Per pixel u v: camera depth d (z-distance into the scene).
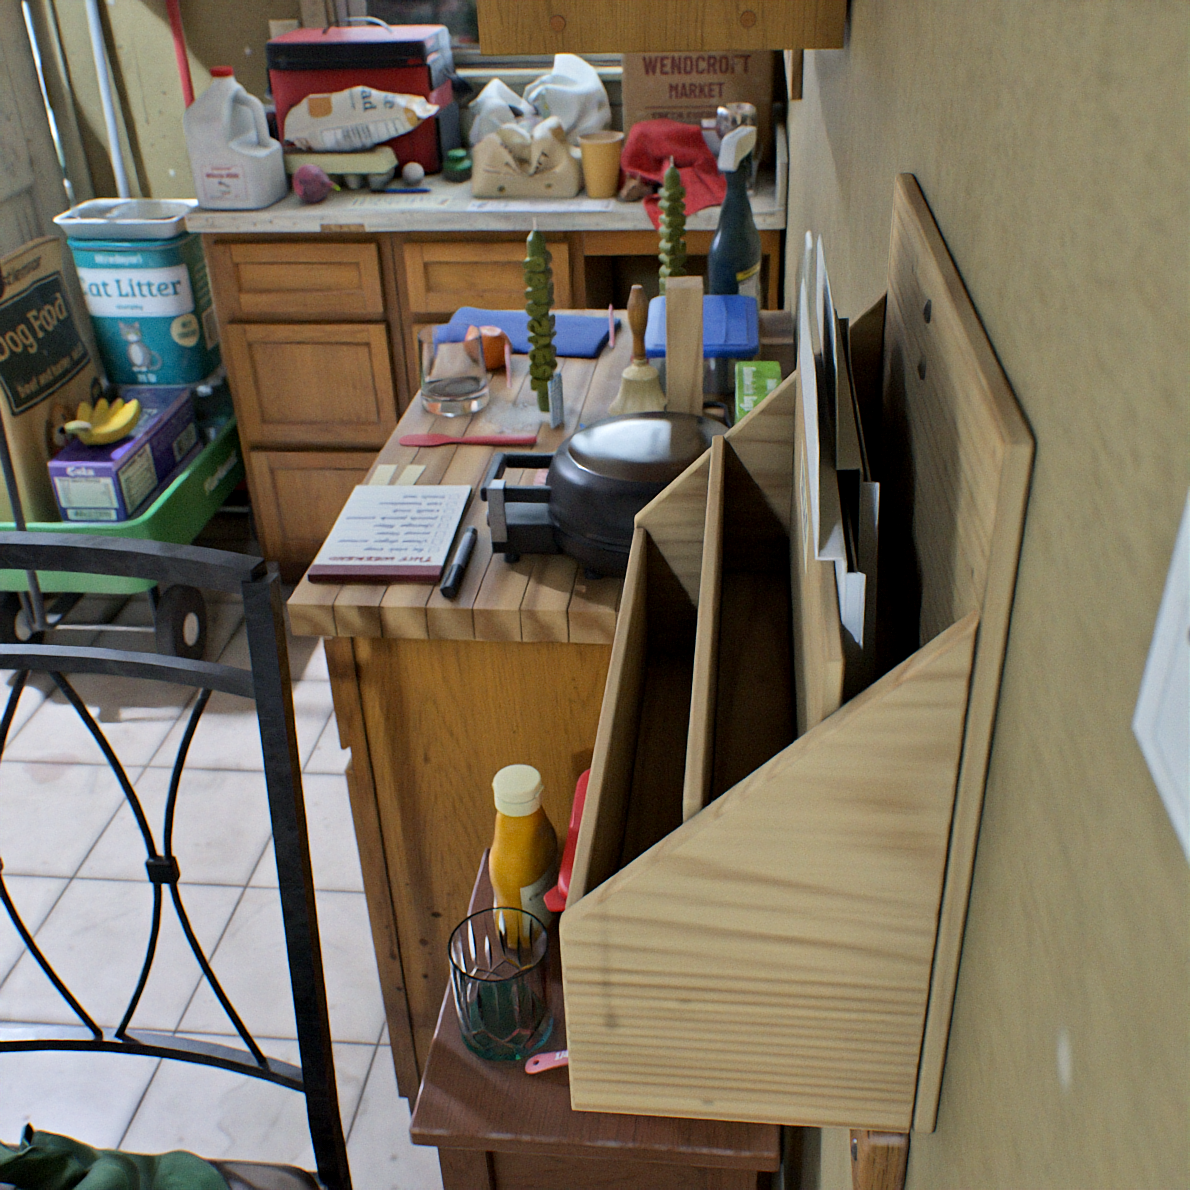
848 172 0.918
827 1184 0.882
